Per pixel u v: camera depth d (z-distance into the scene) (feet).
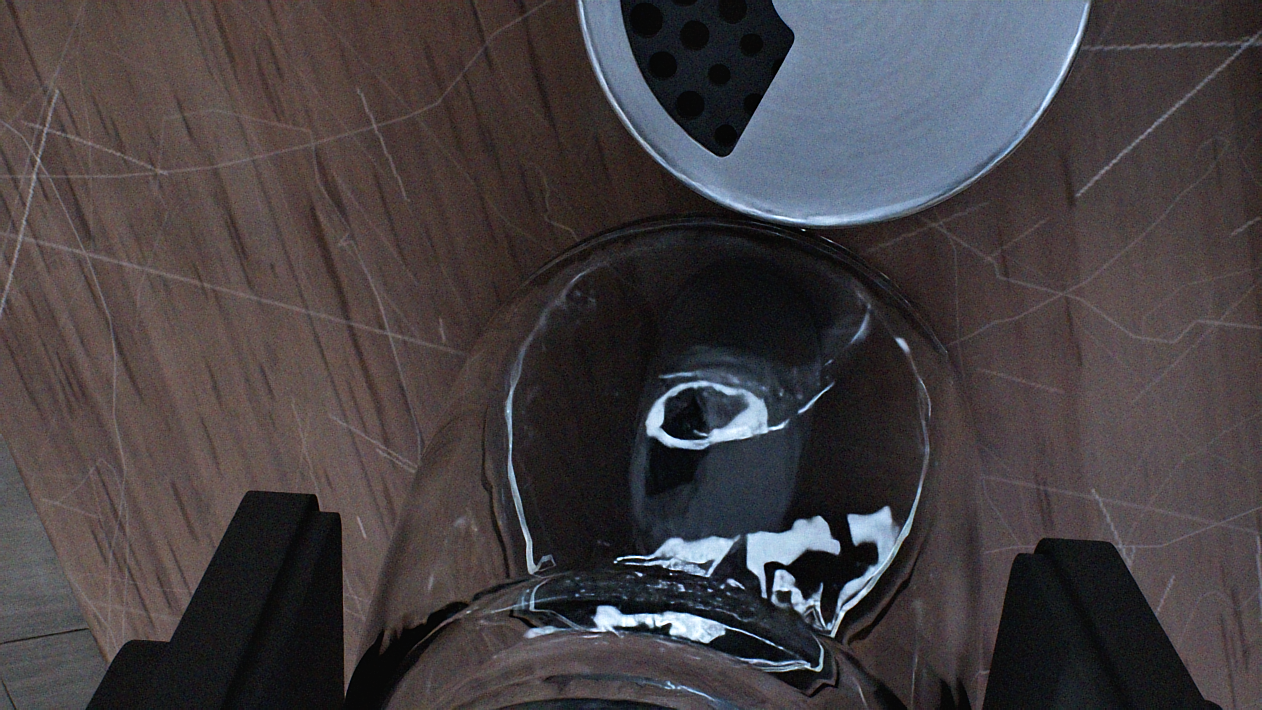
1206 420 0.540
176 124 0.549
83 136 0.556
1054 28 0.419
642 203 0.537
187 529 0.617
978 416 0.551
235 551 0.337
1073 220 0.518
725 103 0.442
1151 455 0.548
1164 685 0.315
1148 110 0.500
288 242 0.561
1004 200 0.519
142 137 0.553
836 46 0.428
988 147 0.434
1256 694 0.580
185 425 0.598
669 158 0.449
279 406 0.589
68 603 3.660
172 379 0.591
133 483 0.612
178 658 0.298
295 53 0.533
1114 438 0.547
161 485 0.611
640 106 0.443
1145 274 0.522
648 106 0.443
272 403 0.589
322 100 0.538
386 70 0.531
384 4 0.522
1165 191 0.510
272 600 0.327
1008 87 0.427
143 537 0.622
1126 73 0.497
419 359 0.573
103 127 0.554
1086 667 0.326
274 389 0.586
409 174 0.544
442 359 0.572
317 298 0.569
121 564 0.629
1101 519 0.560
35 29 0.543
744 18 0.432
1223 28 0.487
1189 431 0.542
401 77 0.531
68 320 0.587
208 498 0.610
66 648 3.714
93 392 0.598
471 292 0.559
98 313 0.584
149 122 0.550
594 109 0.526
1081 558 0.362
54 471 0.615
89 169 0.561
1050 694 0.343
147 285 0.576
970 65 0.425
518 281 0.555
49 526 0.627
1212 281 0.520
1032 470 0.556
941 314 0.538
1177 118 0.500
